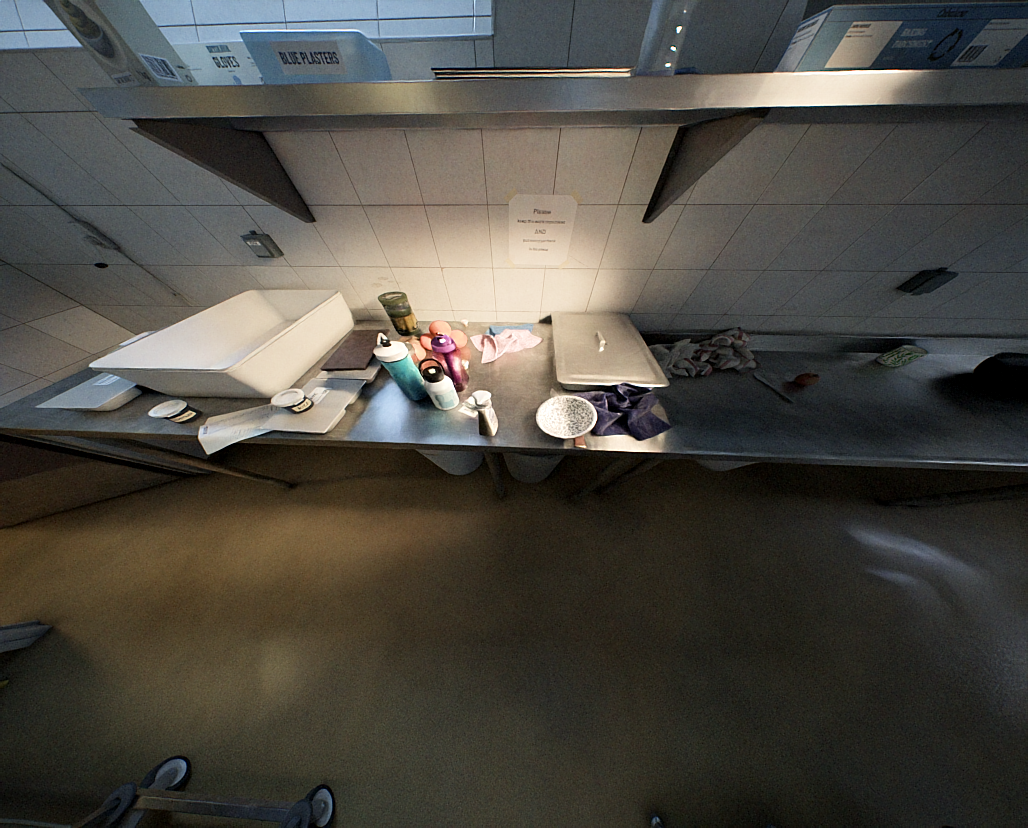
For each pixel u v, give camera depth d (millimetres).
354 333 872
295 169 649
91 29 345
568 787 772
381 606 1090
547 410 632
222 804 667
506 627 1038
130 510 1400
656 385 650
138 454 1266
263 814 657
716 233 734
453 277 895
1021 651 979
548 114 520
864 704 886
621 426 622
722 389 914
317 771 795
